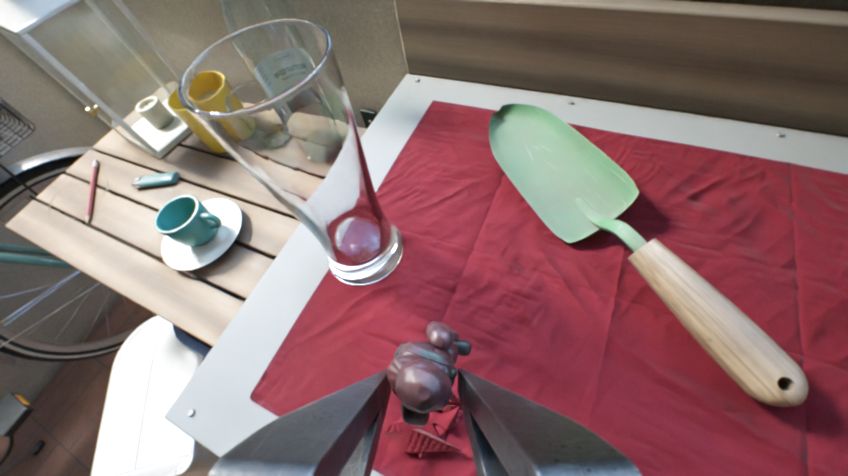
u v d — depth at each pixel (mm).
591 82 342
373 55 467
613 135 325
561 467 62
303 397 243
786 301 227
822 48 247
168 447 656
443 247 289
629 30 291
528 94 375
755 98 293
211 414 247
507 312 253
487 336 246
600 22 296
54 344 964
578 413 213
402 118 386
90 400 1170
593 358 227
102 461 664
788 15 244
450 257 283
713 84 298
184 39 611
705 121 318
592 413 211
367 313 269
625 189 264
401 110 393
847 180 265
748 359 188
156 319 822
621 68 319
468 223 298
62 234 538
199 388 259
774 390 182
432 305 263
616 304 243
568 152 289
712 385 209
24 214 581
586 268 261
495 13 326
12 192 791
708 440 195
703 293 204
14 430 787
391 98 408
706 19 263
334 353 256
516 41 340
